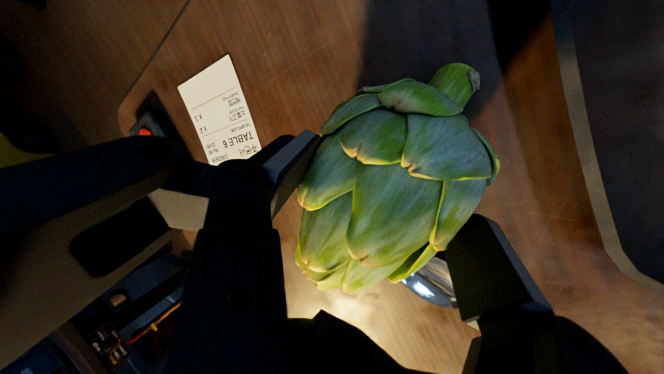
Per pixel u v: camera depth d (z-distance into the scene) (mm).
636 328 129
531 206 126
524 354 52
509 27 106
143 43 1170
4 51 1674
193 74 197
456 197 71
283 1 144
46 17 1415
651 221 103
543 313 58
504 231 136
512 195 128
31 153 1946
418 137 68
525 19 104
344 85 146
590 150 95
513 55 109
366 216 70
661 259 104
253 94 178
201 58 187
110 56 1314
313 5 137
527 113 114
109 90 1437
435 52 120
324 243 81
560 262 131
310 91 157
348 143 70
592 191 100
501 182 128
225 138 207
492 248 70
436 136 69
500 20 107
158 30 1098
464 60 116
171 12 1029
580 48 88
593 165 97
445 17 114
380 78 135
